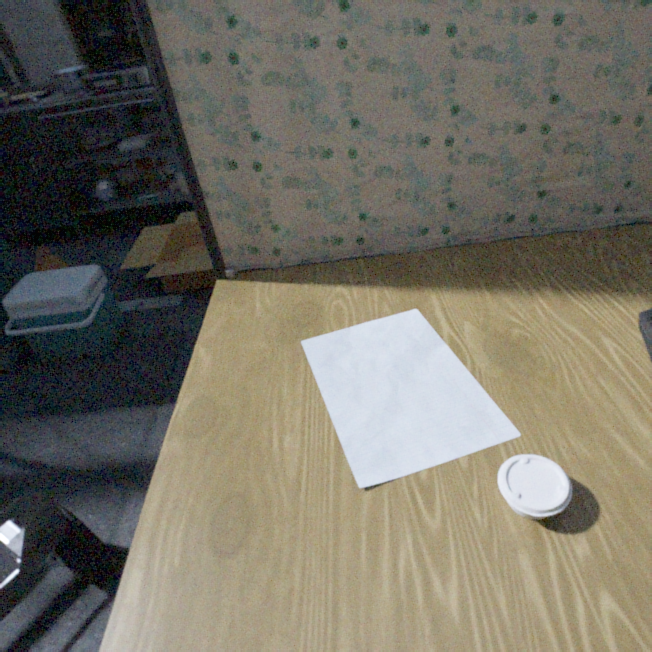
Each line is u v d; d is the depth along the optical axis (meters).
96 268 2.071
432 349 0.710
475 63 0.764
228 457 0.591
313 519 0.511
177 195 3.056
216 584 0.466
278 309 0.847
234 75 0.755
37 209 2.973
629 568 0.431
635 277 0.801
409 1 0.703
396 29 0.727
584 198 0.912
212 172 0.852
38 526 1.019
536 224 0.943
